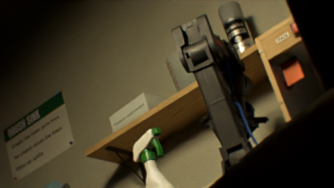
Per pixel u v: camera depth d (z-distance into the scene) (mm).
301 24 814
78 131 2840
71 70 2925
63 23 3002
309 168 149
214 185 188
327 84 780
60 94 2929
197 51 1922
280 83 1827
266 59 1839
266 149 168
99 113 2800
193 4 2658
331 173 143
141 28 2770
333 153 145
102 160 2746
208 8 2618
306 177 149
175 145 2578
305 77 1962
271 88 2414
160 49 2700
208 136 2511
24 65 3079
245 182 166
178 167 2553
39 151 2930
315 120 157
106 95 2799
